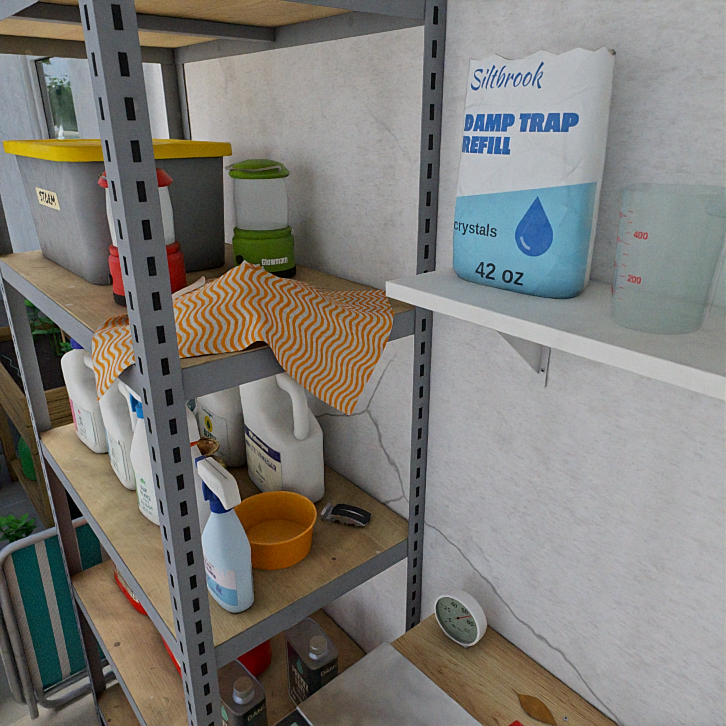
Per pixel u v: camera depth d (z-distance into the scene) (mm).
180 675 1292
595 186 603
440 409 983
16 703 1840
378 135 944
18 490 2887
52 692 1787
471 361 904
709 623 711
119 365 724
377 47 902
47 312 1011
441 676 921
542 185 610
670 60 602
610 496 773
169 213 904
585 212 605
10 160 2977
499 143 634
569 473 814
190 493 748
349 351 841
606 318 580
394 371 1052
